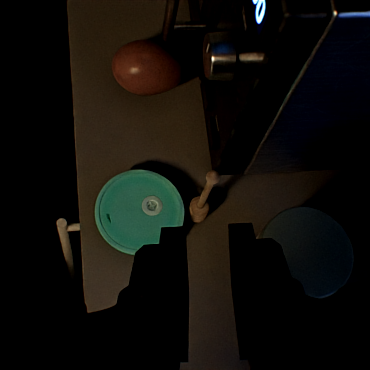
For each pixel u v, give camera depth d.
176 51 0.703
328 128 0.551
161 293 0.134
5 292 1.459
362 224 0.599
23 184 1.561
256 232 0.635
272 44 0.415
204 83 0.627
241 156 0.593
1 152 1.585
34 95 1.473
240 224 0.172
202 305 0.601
